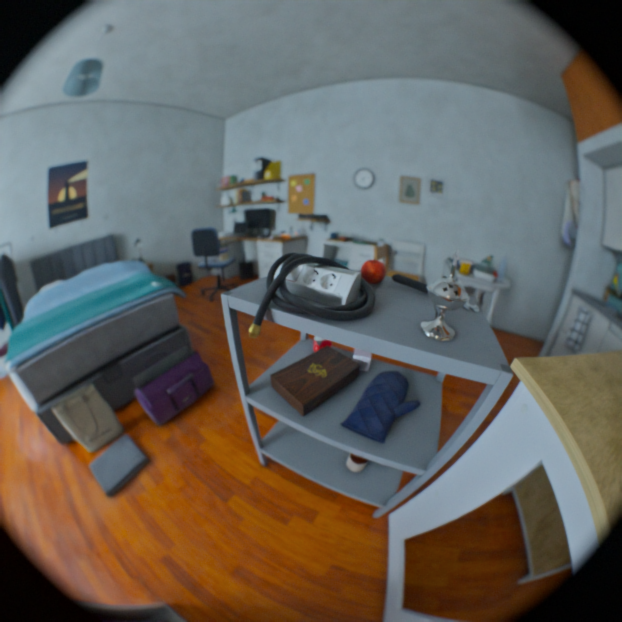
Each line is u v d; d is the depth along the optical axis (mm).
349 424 506
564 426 93
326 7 505
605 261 531
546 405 134
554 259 1340
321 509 641
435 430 470
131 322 1015
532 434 167
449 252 2101
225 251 2617
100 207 1696
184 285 3143
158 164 2209
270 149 2696
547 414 127
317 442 794
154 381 908
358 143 2119
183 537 420
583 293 767
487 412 252
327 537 516
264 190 3022
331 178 2475
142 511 456
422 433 468
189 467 755
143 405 855
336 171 2406
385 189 2212
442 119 1498
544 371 178
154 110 1700
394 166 2044
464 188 1736
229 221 3611
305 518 601
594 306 561
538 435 154
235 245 3491
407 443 447
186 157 2559
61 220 1247
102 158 1434
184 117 2172
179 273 3024
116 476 538
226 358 1597
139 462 663
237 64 1305
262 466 832
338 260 2678
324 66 1457
